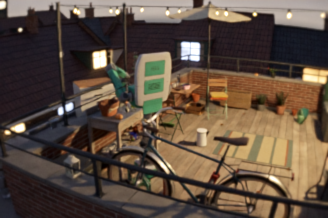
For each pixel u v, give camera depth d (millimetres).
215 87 7154
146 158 2538
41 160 2726
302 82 6126
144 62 2917
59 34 3271
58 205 2473
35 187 2568
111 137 4347
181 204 2108
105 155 3865
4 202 3164
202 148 4769
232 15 5641
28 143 3091
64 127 3575
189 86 5515
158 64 3029
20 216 2950
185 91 5406
